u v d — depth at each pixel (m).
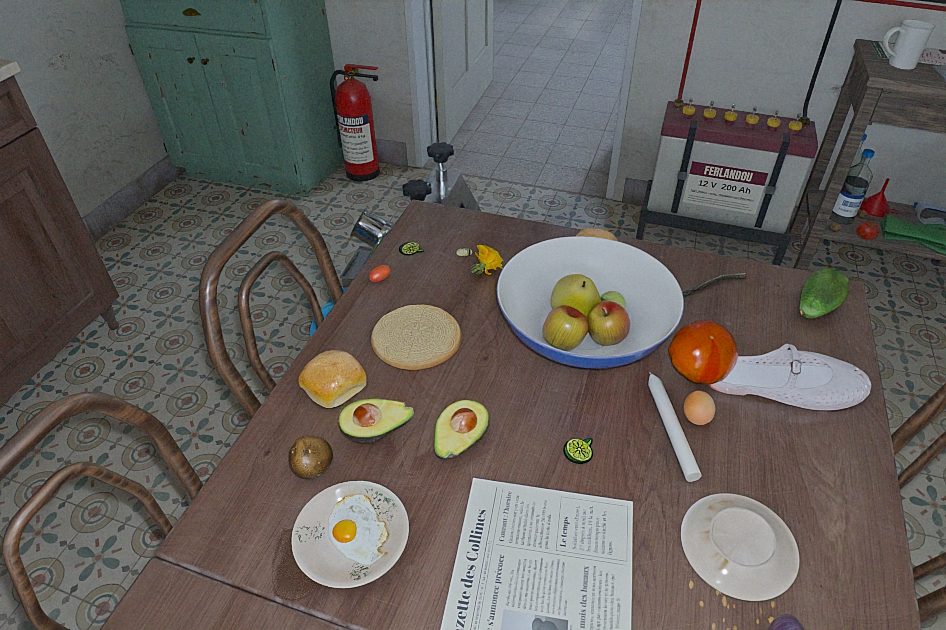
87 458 1.791
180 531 0.805
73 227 1.890
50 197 1.793
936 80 1.800
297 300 2.289
